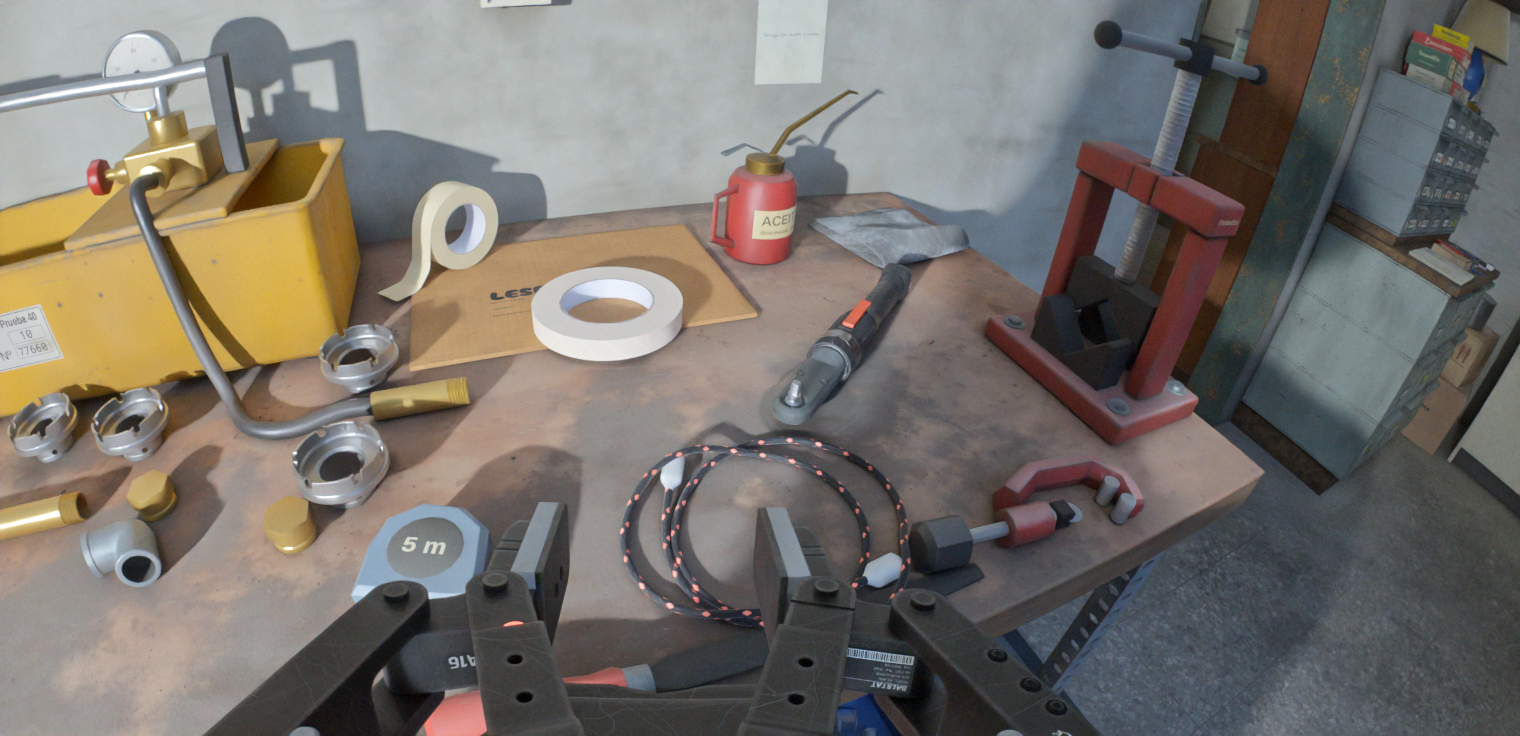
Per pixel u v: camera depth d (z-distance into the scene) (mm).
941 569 358
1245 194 1773
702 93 740
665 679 294
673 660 303
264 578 319
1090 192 504
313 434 375
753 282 652
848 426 480
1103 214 525
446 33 592
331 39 546
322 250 451
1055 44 881
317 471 365
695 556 373
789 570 137
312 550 341
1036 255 1121
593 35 654
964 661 106
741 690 100
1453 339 1612
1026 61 880
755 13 706
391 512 374
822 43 757
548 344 522
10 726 202
